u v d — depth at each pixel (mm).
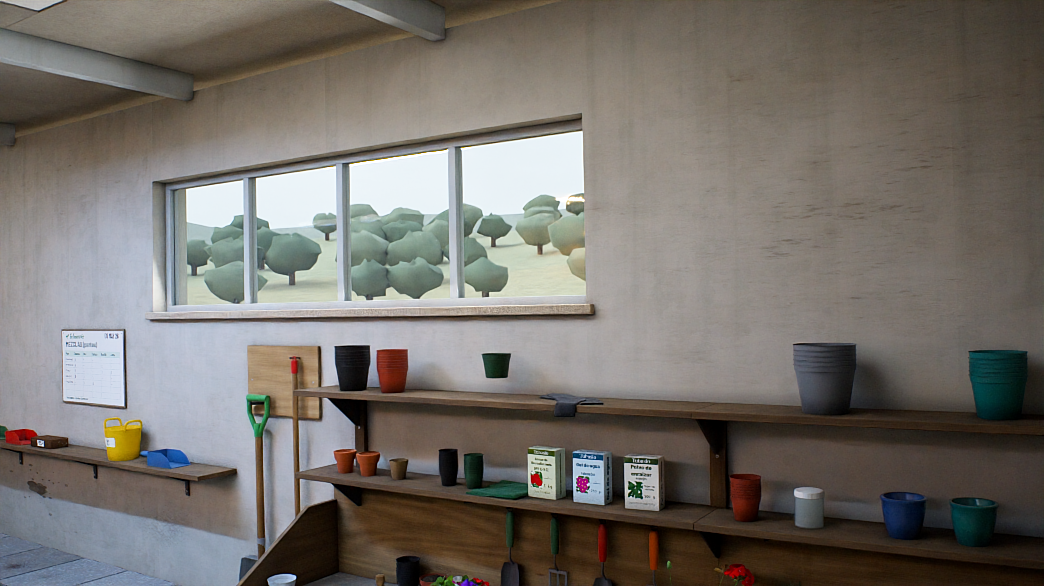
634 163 2773
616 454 2804
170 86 3880
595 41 2850
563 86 2915
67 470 4575
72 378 4523
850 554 2381
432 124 3218
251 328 3758
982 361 2088
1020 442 2175
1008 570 2164
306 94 3581
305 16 3242
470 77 3125
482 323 3092
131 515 4252
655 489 2570
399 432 3300
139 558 4217
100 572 4098
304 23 3323
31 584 3903
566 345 2906
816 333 2461
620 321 2798
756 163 2557
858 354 2398
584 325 2869
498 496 2789
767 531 2304
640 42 2762
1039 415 2132
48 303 4679
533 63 2980
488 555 3045
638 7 2765
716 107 2624
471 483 2927
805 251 2479
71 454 4215
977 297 2233
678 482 2687
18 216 4866
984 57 2222
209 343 3915
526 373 2991
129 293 4257
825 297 2448
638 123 2765
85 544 4484
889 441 2351
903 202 2334
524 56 3000
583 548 2839
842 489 2418
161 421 4112
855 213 2403
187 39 3469
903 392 2332
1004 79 2196
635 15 2771
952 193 2266
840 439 2423
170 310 4194
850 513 2406
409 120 3278
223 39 3486
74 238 4536
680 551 2655
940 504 2278
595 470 2674
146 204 4183
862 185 2393
